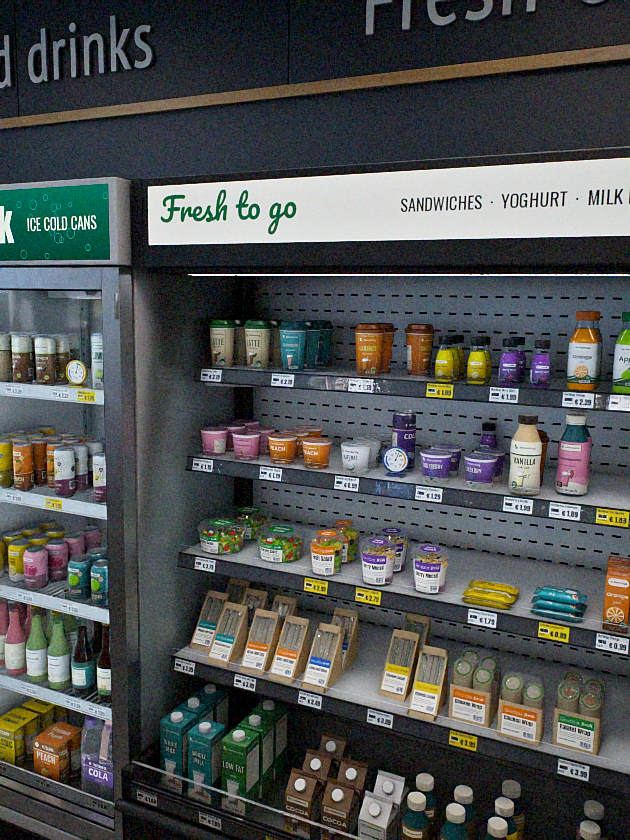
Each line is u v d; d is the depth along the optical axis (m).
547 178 1.332
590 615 1.604
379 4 2.046
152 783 1.931
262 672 1.866
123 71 2.440
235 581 2.161
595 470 1.857
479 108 1.995
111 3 2.427
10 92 2.655
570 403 1.557
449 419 2.000
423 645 1.764
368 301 2.056
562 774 1.541
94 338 1.922
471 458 1.651
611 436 1.831
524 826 1.819
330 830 1.731
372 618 2.174
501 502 1.607
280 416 2.220
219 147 2.345
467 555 1.973
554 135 1.925
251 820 1.723
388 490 1.715
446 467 1.692
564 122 1.911
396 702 1.750
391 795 1.752
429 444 2.033
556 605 1.572
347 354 2.103
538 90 1.927
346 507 2.165
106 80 2.473
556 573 1.852
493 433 1.954
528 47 1.908
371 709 1.717
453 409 1.992
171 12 2.337
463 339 1.773
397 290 2.017
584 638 1.529
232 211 1.612
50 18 2.539
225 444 1.968
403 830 1.648
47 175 2.654
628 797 1.924
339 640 1.839
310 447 1.808
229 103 2.288
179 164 2.415
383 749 2.122
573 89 1.892
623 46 1.811
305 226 1.544
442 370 1.690
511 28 1.919
